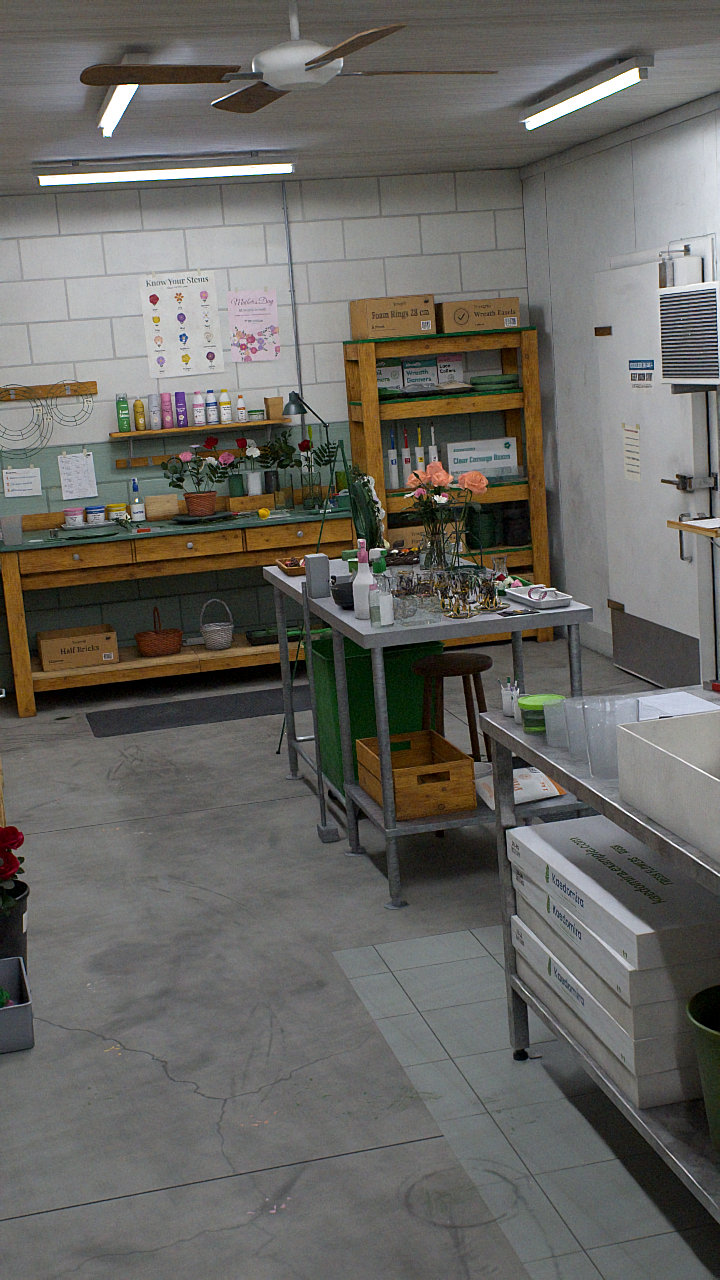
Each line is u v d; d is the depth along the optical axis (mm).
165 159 7560
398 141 7560
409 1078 3918
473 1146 3567
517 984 3867
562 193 8619
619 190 7875
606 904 3289
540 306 9148
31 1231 3361
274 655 8625
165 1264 3199
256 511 8984
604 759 3353
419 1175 3461
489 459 9245
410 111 6607
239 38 4810
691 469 7205
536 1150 3528
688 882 3381
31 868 5800
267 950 4825
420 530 9062
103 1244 3289
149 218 8763
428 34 4979
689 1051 3197
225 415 8901
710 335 6413
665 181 7357
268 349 9019
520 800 5215
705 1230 3173
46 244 8661
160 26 4552
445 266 9187
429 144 7770
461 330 8912
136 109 6005
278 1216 3342
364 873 5458
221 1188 3472
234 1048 4163
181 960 4800
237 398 9034
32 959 4904
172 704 8328
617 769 3270
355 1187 3432
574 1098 3752
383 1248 3195
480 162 8755
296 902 5224
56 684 8378
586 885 3409
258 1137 3683
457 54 5369
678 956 3145
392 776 5111
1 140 6544
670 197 7325
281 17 4556
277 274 8973
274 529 8468
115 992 4596
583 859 3578
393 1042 4126
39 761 7375
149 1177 3543
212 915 5164
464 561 6332
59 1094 3980
